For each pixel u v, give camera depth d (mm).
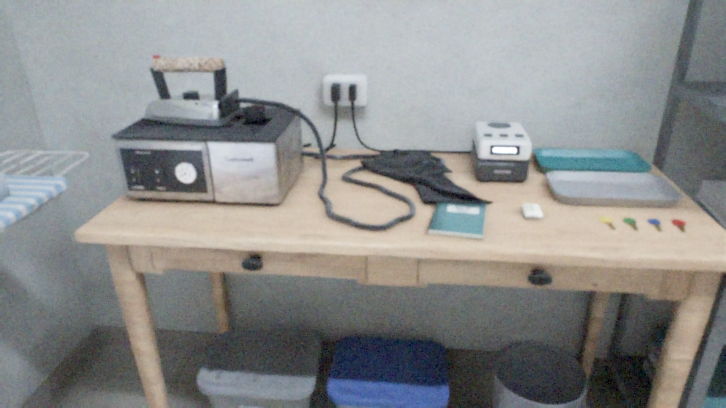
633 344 1683
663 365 1093
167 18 1429
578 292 1628
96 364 1851
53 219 1687
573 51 1339
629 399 1531
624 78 1351
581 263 956
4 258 1493
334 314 1776
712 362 1148
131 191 1176
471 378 1756
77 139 1617
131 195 1181
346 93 1413
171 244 1048
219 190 1148
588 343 1603
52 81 1546
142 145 1125
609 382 1729
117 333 1918
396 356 1544
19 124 1531
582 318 1665
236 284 1774
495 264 1022
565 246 976
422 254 988
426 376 1464
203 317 1851
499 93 1405
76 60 1510
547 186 1233
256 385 1442
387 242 1002
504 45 1353
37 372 1640
